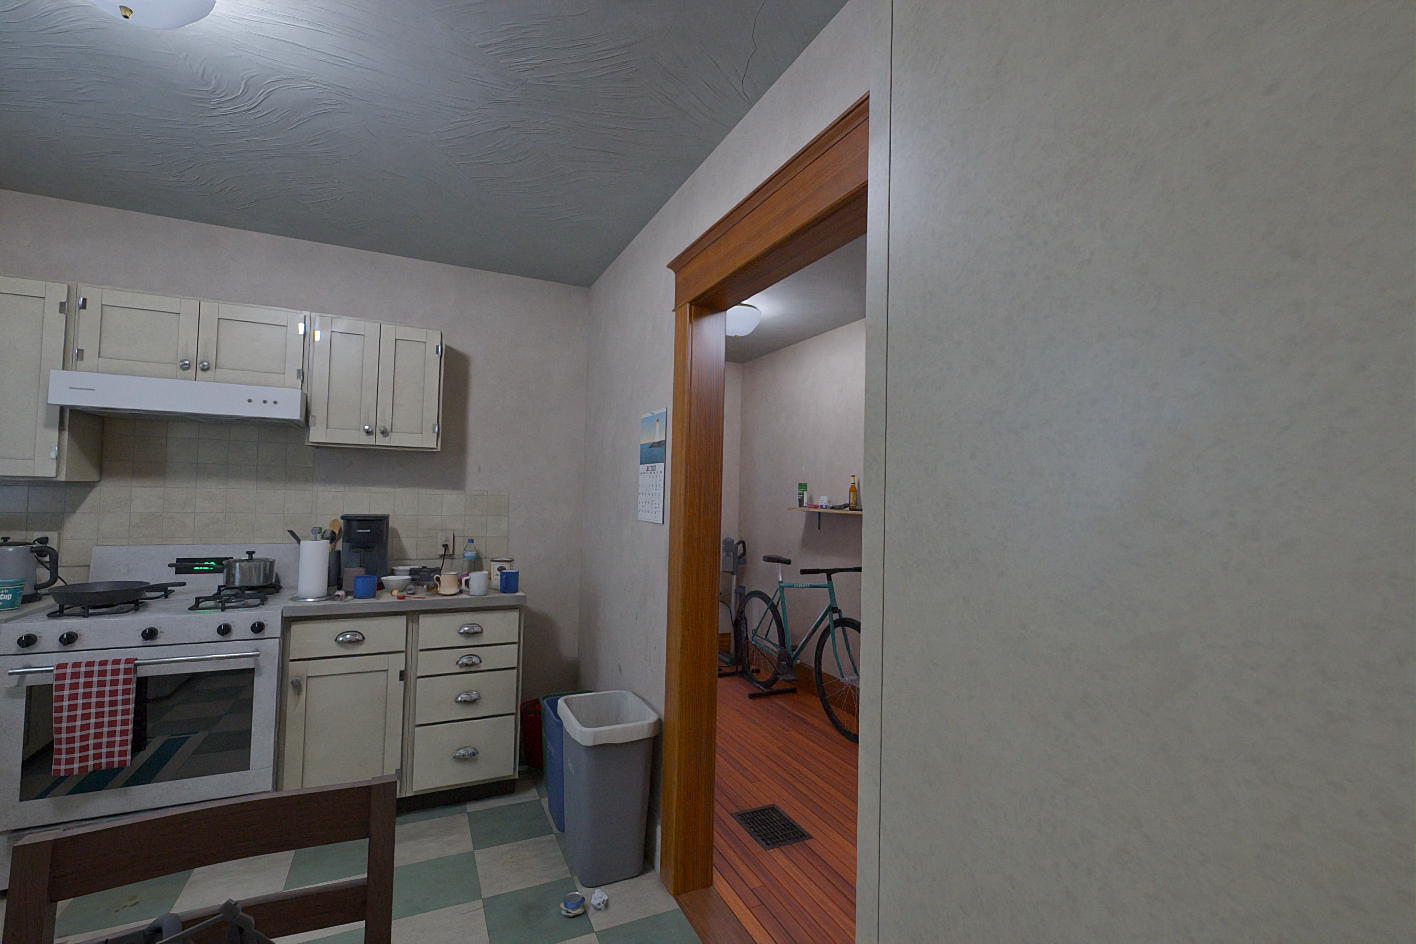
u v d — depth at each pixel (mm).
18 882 724
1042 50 267
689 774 2149
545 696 2956
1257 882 189
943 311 311
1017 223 275
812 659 4356
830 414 4275
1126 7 235
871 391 358
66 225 2581
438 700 2599
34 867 731
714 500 2212
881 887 335
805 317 4009
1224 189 204
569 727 2218
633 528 2684
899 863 324
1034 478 262
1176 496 213
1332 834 175
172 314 2478
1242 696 195
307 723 2405
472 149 2117
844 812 2716
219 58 1694
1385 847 165
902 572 330
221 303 2556
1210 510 204
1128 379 229
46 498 2535
